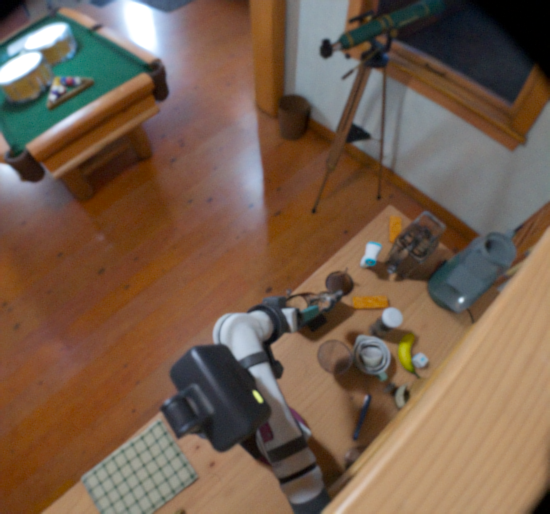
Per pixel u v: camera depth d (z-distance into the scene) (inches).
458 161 73.05
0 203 103.03
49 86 79.78
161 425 36.67
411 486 9.04
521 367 10.20
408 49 66.57
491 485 8.77
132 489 34.23
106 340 80.02
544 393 9.74
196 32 140.47
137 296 84.62
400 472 9.24
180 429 10.46
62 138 68.46
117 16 157.08
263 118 110.39
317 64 86.31
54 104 74.26
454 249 84.53
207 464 35.23
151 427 36.71
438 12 51.91
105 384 75.38
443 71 63.71
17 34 98.39
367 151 94.57
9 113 76.44
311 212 92.32
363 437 35.35
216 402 11.22
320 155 101.38
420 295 41.96
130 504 33.56
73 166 75.63
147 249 90.58
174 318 81.37
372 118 84.94
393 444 9.73
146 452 35.87
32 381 76.53
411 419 10.07
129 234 93.17
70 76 80.79
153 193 99.11
